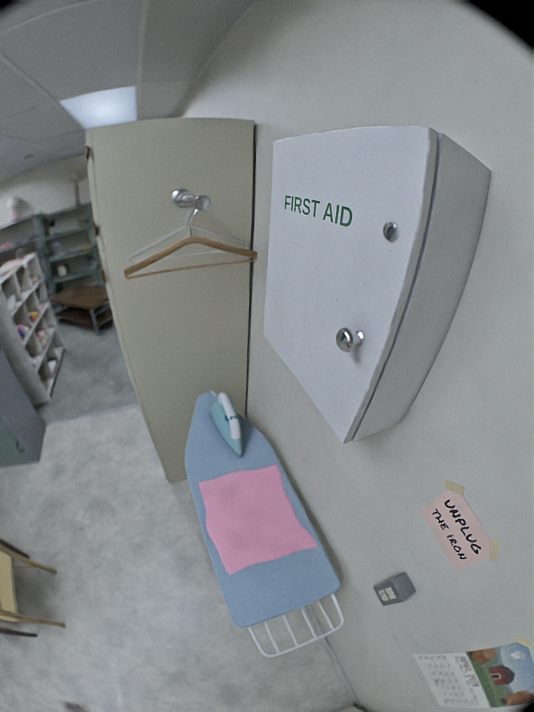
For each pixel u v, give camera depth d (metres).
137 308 0.991
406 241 0.225
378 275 0.280
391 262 0.255
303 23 0.239
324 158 0.291
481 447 0.294
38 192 3.055
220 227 0.897
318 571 0.694
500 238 0.204
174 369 1.231
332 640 0.869
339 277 0.351
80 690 0.564
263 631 1.057
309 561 0.724
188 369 1.257
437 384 0.373
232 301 1.110
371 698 0.472
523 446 0.220
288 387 0.967
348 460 0.671
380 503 0.553
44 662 0.641
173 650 0.936
